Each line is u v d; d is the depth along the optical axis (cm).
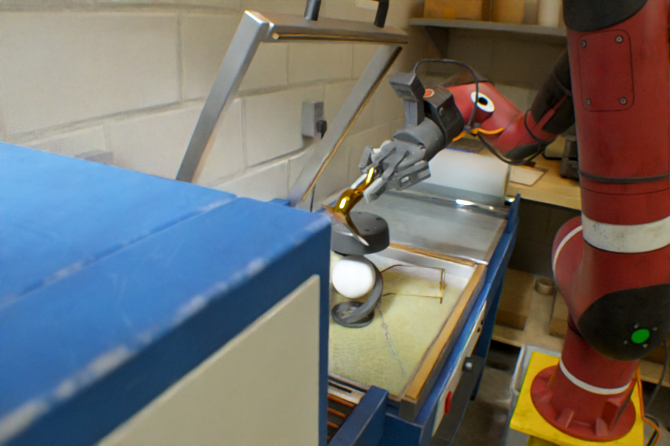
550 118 66.6
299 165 142.0
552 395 76.9
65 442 13.3
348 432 59.5
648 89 36.3
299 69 130.0
